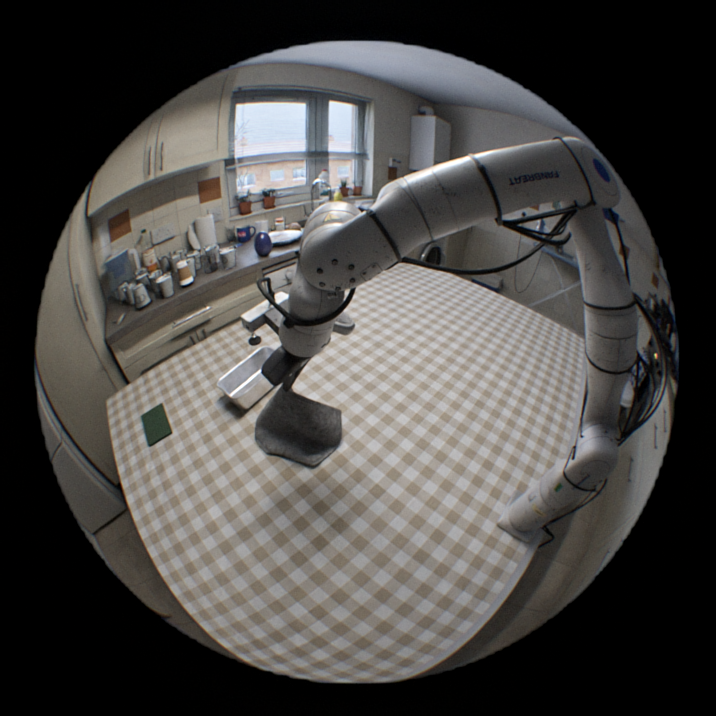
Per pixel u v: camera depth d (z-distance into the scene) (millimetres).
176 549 404
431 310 1205
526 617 549
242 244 1375
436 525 508
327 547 472
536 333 1104
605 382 238
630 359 193
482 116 1741
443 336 1050
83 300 575
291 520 516
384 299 1270
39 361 356
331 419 650
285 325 330
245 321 396
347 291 1329
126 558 673
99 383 763
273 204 1608
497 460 627
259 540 470
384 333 1054
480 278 2735
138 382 810
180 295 905
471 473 605
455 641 265
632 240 1244
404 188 200
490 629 577
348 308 1198
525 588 729
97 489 729
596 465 263
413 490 579
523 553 415
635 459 750
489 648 428
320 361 923
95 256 809
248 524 496
